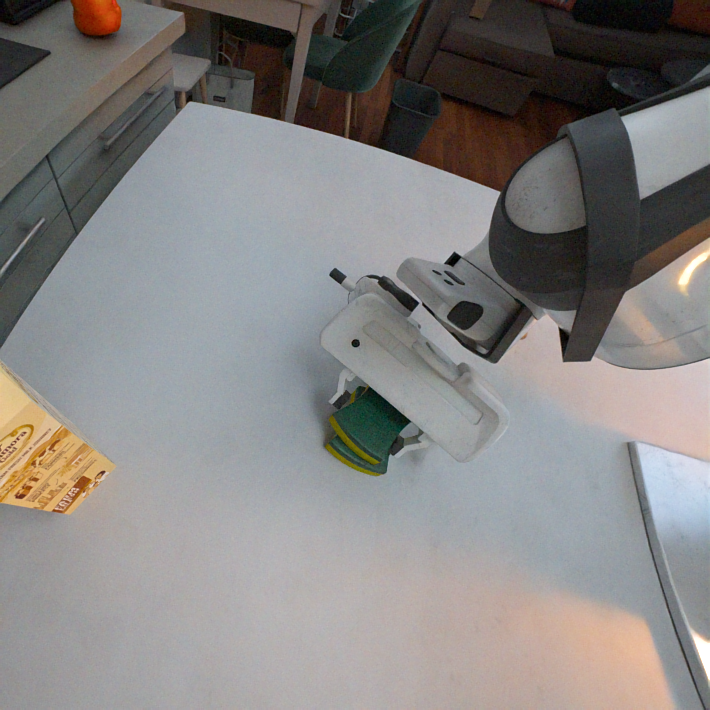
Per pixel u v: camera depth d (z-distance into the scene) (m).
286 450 0.413
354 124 2.104
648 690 0.337
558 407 0.476
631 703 0.330
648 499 0.417
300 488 0.396
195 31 1.888
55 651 0.301
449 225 0.613
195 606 0.334
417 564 0.370
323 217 0.580
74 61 0.561
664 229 0.128
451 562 0.374
